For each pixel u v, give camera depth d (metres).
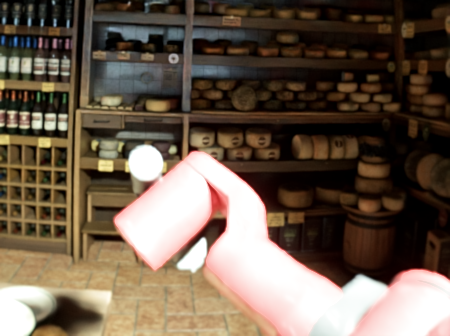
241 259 0.342
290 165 2.673
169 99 2.814
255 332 1.830
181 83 3.089
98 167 2.549
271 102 2.804
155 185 0.453
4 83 2.646
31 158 2.788
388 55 2.979
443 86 3.017
